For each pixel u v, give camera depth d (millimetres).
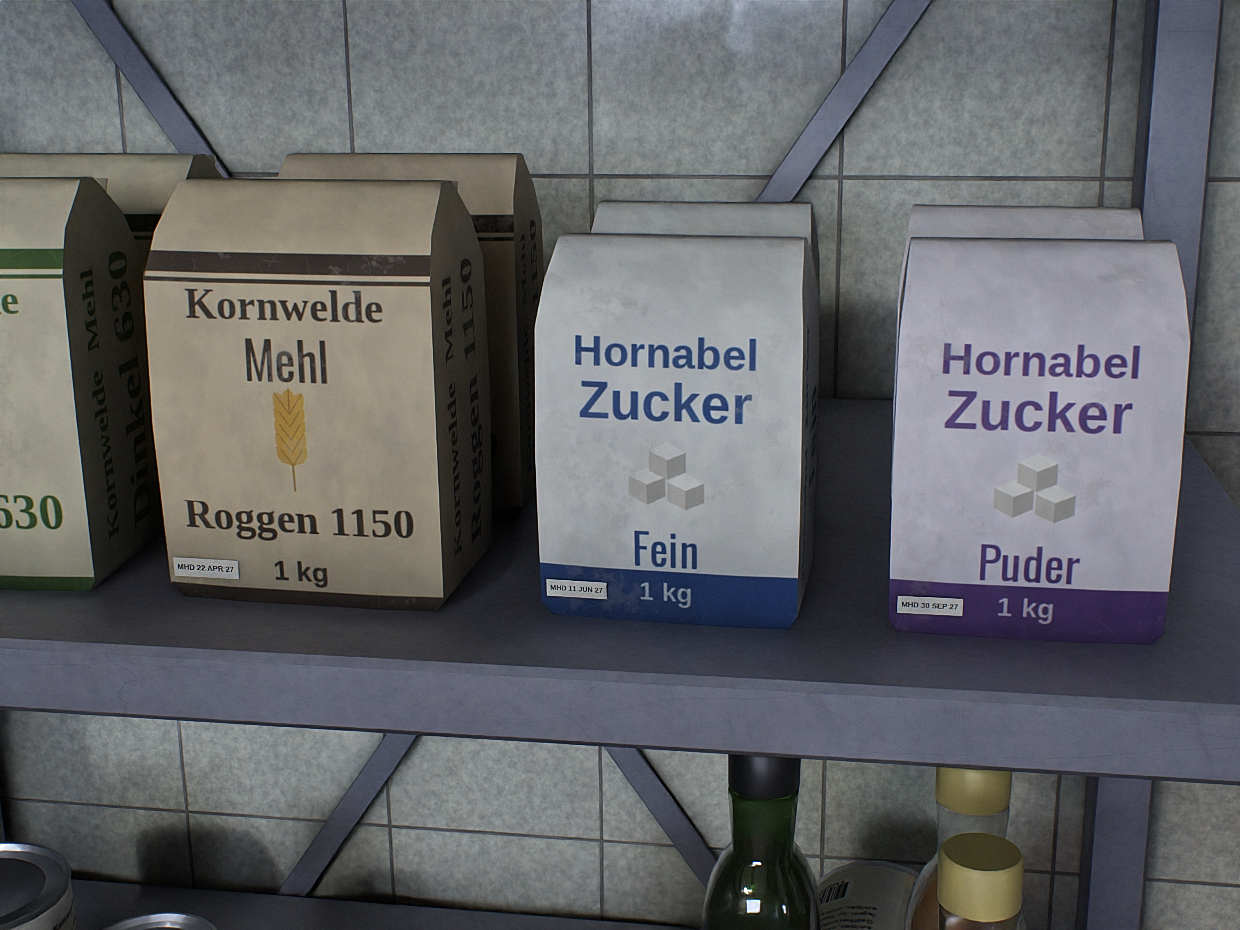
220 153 1013
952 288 580
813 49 938
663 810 1081
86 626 628
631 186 977
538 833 1110
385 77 983
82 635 619
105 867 1175
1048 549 589
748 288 589
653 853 1100
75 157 757
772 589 609
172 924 907
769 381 587
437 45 973
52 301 629
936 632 609
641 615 624
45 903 905
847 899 938
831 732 570
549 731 588
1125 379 568
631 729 582
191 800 1147
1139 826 988
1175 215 887
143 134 1018
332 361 612
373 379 611
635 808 1093
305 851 1144
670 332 590
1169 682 565
